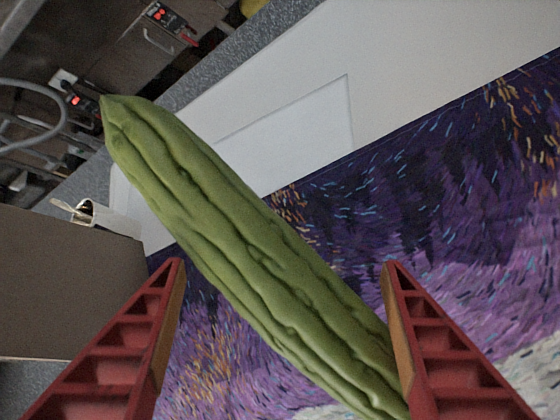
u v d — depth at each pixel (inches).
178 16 71.80
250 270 6.26
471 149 15.55
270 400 18.06
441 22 17.86
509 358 13.05
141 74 81.12
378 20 20.06
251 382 18.91
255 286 6.26
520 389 12.66
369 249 17.06
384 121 18.31
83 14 69.42
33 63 75.96
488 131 15.34
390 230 16.71
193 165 6.59
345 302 6.46
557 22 14.89
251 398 18.70
